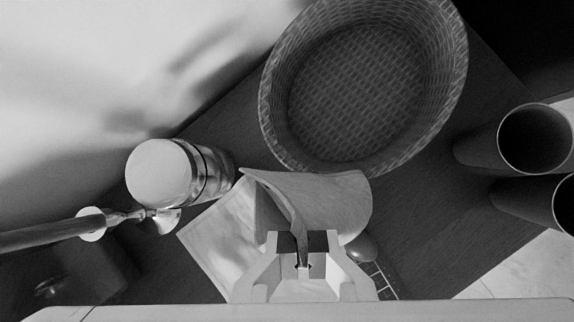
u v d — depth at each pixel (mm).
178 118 484
